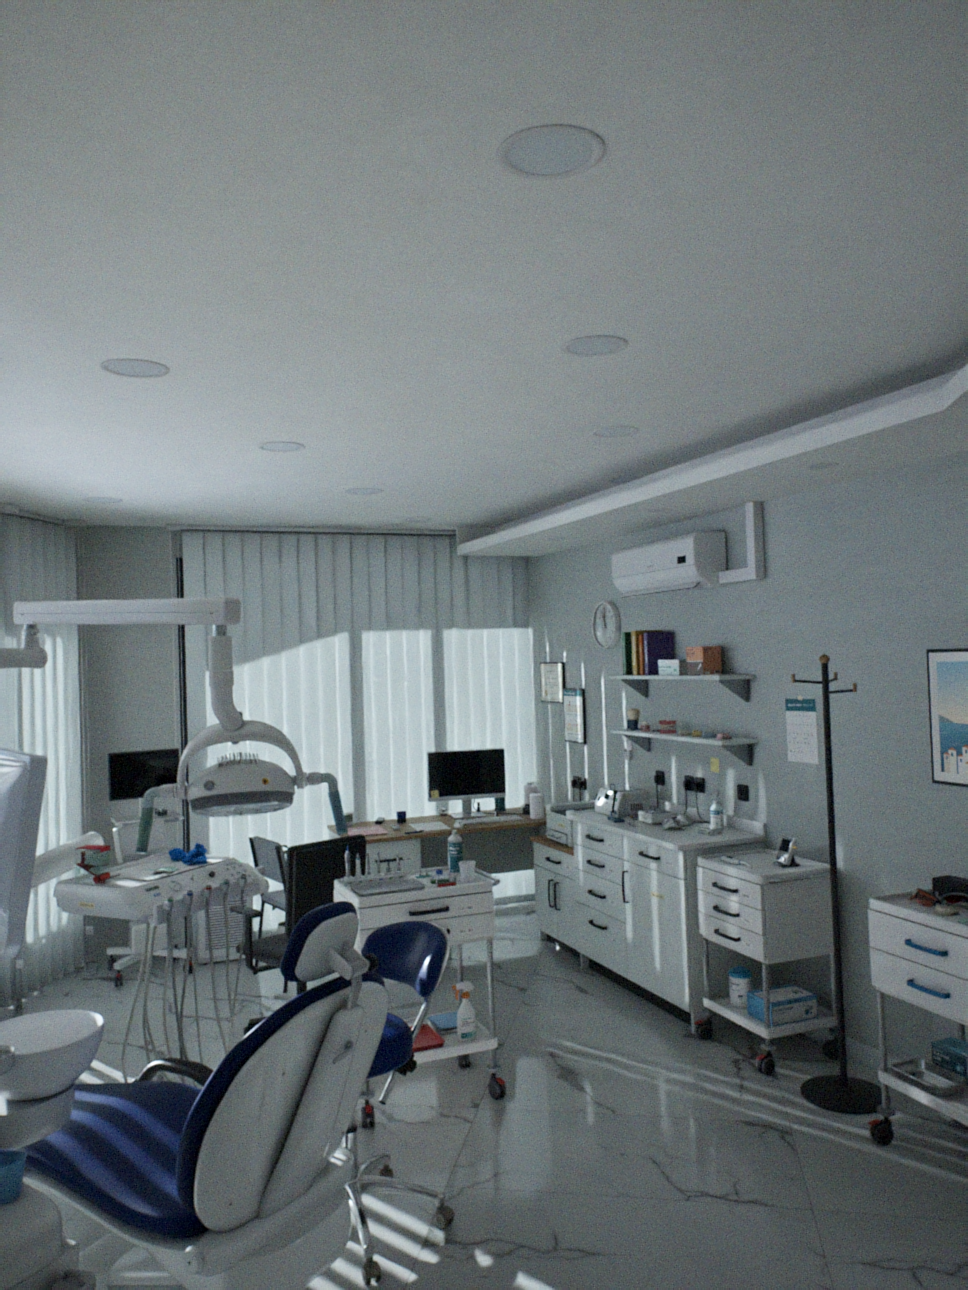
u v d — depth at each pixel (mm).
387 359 3136
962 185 2101
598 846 5632
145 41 1534
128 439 4122
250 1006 5452
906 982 3632
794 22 1539
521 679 7495
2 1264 1947
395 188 2015
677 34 1554
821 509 4631
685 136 1854
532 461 4836
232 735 2380
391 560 7138
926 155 1967
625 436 4352
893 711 4260
